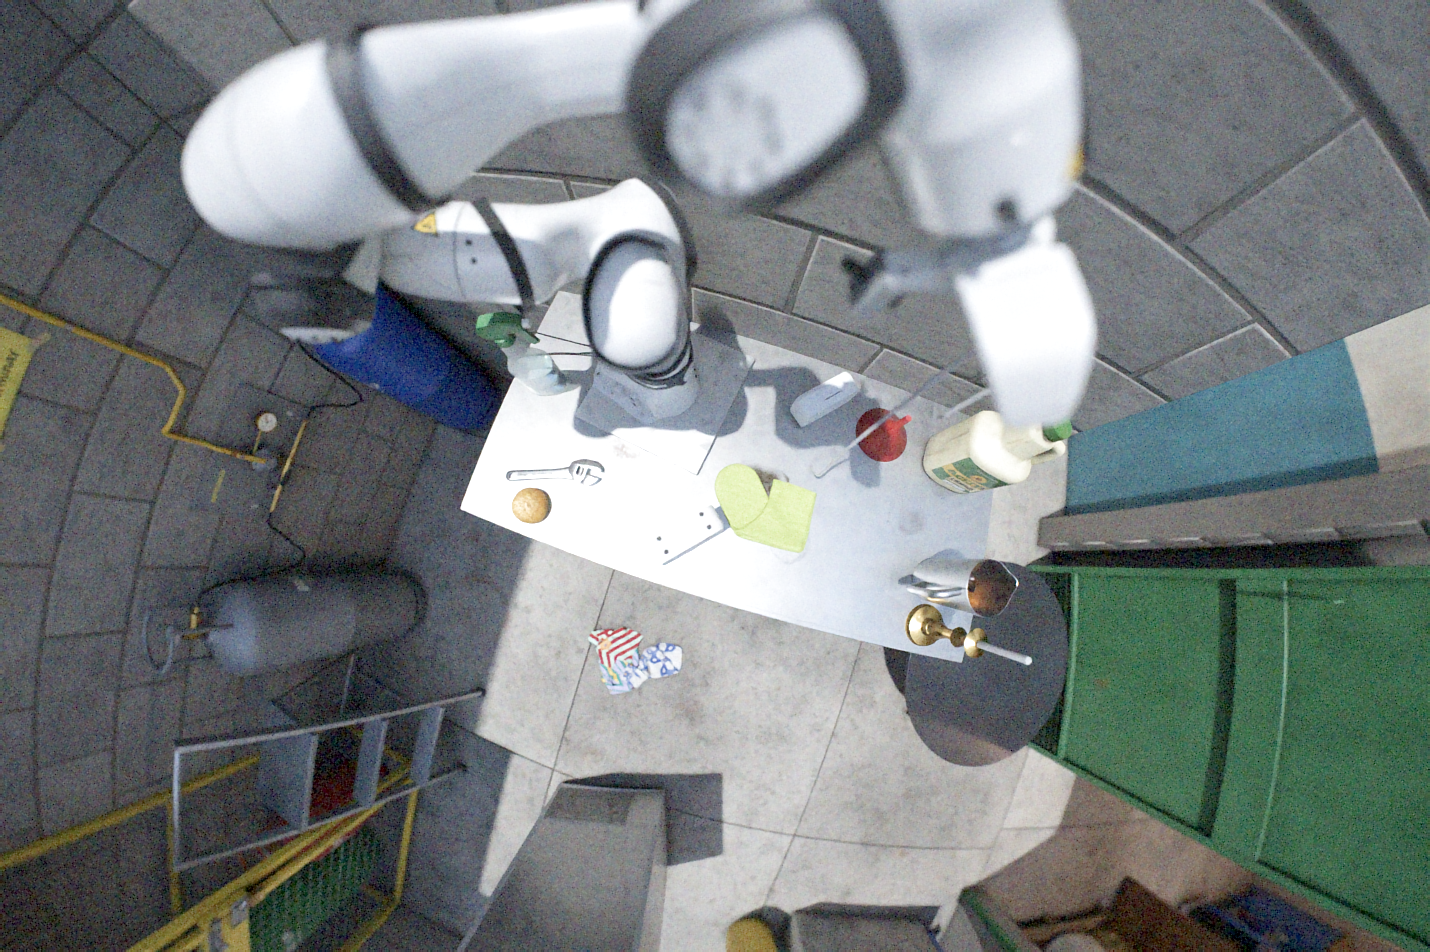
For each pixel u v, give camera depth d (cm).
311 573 105.9
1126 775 80.2
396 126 11.8
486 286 32.1
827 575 66.6
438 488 153.7
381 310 85.9
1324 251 13.2
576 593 147.3
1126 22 11.6
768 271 55.1
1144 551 109.3
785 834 127.9
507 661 139.9
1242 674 54.3
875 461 71.4
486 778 127.9
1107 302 34.4
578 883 78.1
